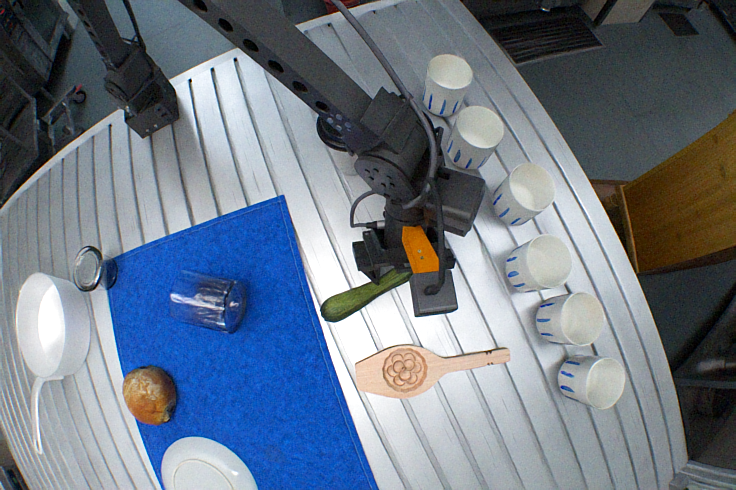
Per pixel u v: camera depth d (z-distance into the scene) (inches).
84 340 17.55
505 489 17.28
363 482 17.14
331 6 62.54
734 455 31.05
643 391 18.94
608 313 20.37
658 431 18.08
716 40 86.67
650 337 19.96
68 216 20.49
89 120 61.93
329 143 17.44
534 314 20.21
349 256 20.71
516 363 19.41
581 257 21.45
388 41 25.21
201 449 16.52
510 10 65.27
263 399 18.17
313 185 21.80
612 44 73.92
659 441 17.85
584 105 66.93
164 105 20.55
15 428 14.59
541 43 71.56
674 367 52.67
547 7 53.91
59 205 20.68
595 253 21.39
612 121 66.41
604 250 21.56
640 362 19.49
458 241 21.21
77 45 69.56
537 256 20.61
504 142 23.19
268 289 19.84
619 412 18.59
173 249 20.16
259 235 20.64
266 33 8.62
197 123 23.15
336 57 24.58
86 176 21.41
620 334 19.99
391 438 18.07
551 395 19.26
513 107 24.04
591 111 66.64
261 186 21.64
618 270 21.15
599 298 20.86
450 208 13.42
